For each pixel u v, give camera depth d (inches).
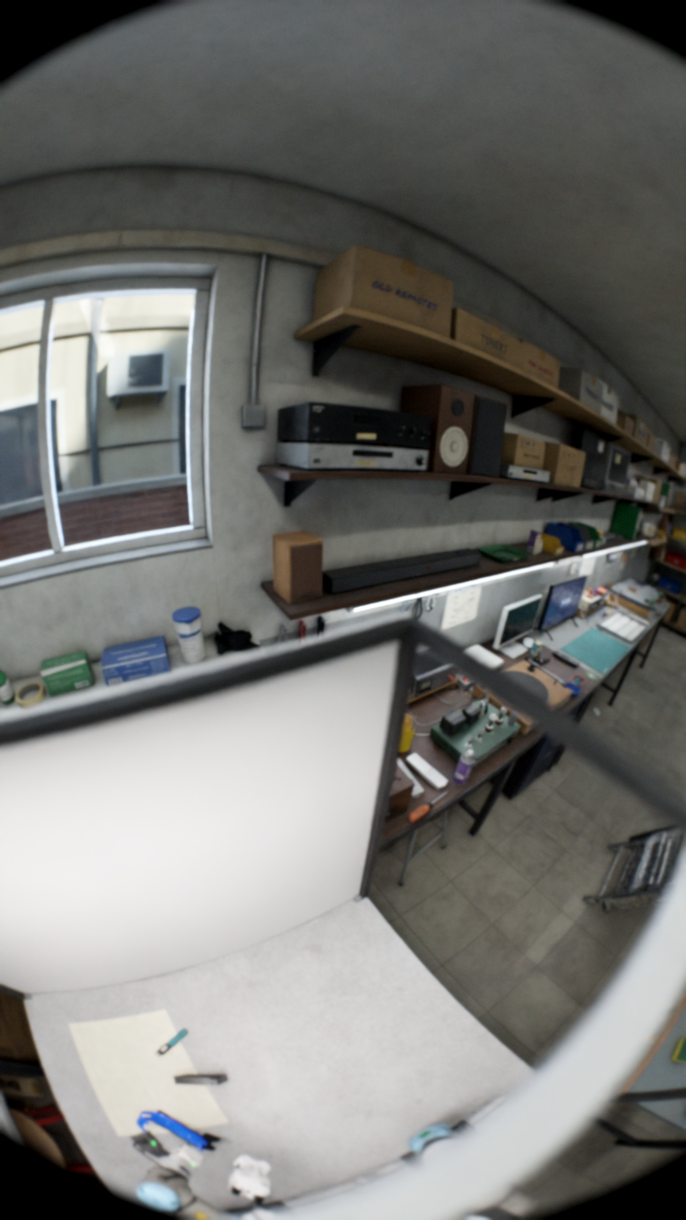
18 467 105.39
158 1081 8.94
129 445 134.43
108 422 124.60
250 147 15.49
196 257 24.26
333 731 18.38
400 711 19.70
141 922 16.18
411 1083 12.98
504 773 58.23
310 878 25.15
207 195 20.11
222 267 26.35
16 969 10.01
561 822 69.27
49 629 32.13
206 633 44.66
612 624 97.08
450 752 51.68
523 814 72.61
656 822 63.61
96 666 36.27
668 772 77.98
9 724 8.31
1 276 12.78
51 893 11.24
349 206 28.17
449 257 38.42
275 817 18.82
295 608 40.10
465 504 61.66
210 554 40.97
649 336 47.61
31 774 9.49
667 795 7.68
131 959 17.33
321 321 29.30
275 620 49.91
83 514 97.38
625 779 9.06
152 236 19.73
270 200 23.77
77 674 31.58
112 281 22.91
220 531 40.55
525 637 87.27
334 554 50.96
